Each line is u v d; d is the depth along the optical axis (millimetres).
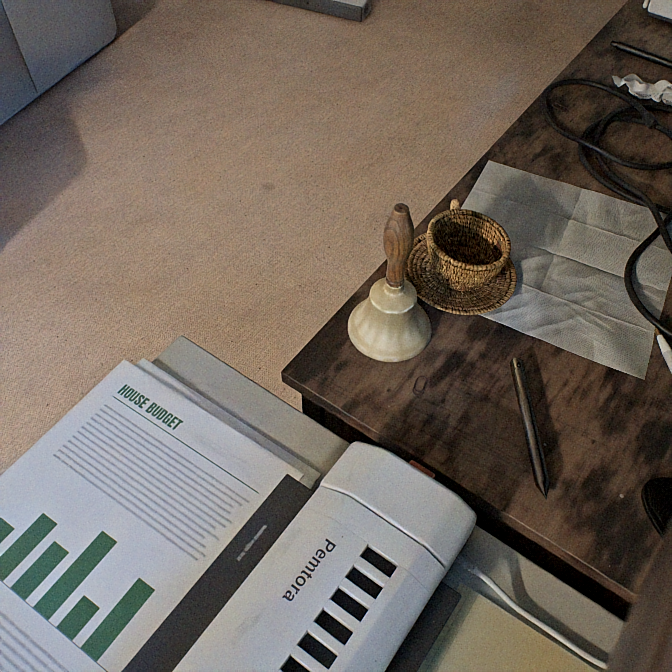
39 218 1812
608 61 956
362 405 613
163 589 526
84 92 2161
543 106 879
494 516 567
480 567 545
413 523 490
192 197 1868
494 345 654
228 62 2272
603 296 691
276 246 1758
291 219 1819
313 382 627
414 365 640
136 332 1585
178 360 665
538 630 517
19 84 2041
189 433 608
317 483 588
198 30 2392
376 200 1867
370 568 471
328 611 455
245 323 1604
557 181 798
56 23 2082
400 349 637
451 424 602
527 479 570
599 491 564
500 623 517
